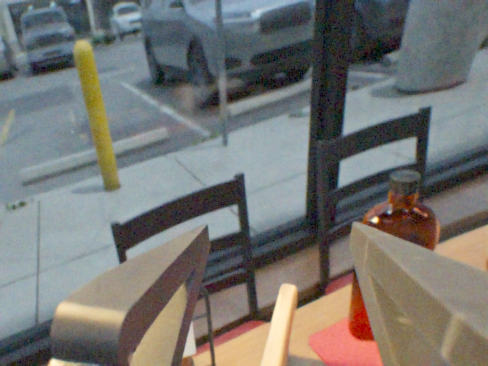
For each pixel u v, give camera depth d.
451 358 0.071
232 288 1.148
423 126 1.039
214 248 0.939
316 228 1.261
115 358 0.079
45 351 1.033
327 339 0.541
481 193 1.337
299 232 1.260
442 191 1.391
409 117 1.028
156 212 0.850
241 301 1.093
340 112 1.097
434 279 0.082
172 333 0.119
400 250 0.099
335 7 0.996
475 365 0.065
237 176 0.891
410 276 0.085
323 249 1.049
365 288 0.117
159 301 0.099
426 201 1.355
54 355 0.085
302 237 1.234
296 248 1.242
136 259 0.111
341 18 0.986
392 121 1.024
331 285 1.079
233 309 1.071
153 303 0.095
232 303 1.093
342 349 0.523
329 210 1.230
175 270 0.111
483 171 1.432
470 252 0.647
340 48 1.018
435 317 0.075
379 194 1.357
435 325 0.076
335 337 0.542
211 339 0.386
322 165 0.973
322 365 0.512
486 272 0.082
